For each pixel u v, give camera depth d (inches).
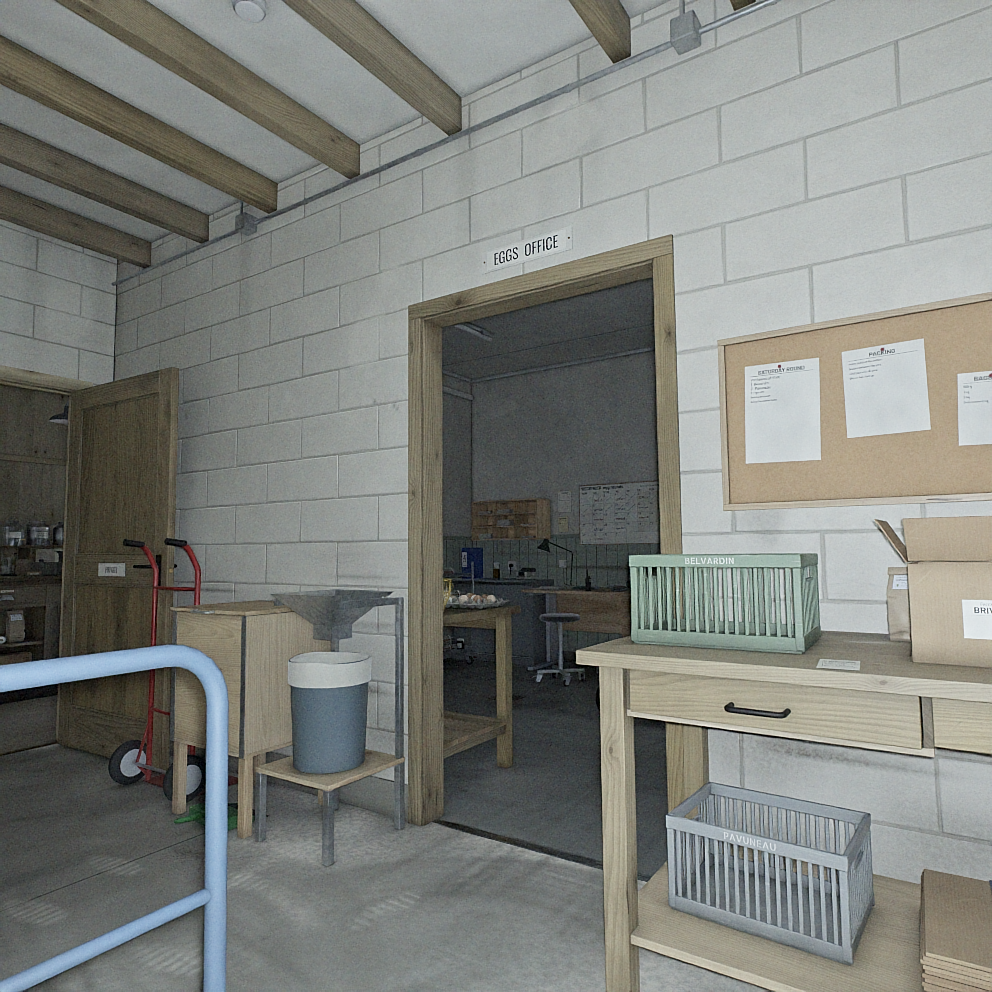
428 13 93.54
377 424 117.29
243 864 93.82
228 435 140.59
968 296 70.52
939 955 50.67
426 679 108.66
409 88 100.23
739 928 60.92
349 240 123.95
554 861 93.86
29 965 71.19
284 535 129.10
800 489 78.72
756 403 81.99
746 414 82.57
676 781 84.42
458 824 106.56
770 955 57.19
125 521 145.03
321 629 104.55
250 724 103.69
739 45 86.06
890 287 75.11
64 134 119.73
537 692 205.44
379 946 74.04
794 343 80.01
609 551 254.27
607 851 61.71
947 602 53.59
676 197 89.55
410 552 110.56
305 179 131.83
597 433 259.89
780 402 80.47
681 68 90.17
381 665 113.49
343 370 122.73
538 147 102.06
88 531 152.51
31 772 134.33
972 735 47.83
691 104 89.10
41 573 212.18
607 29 89.32
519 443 279.24
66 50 99.78
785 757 78.28
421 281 113.64
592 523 258.37
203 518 143.79
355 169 122.13
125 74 104.89
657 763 136.35
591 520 258.67
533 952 72.67
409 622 109.82
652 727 163.90
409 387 112.74
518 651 255.93
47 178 123.23
